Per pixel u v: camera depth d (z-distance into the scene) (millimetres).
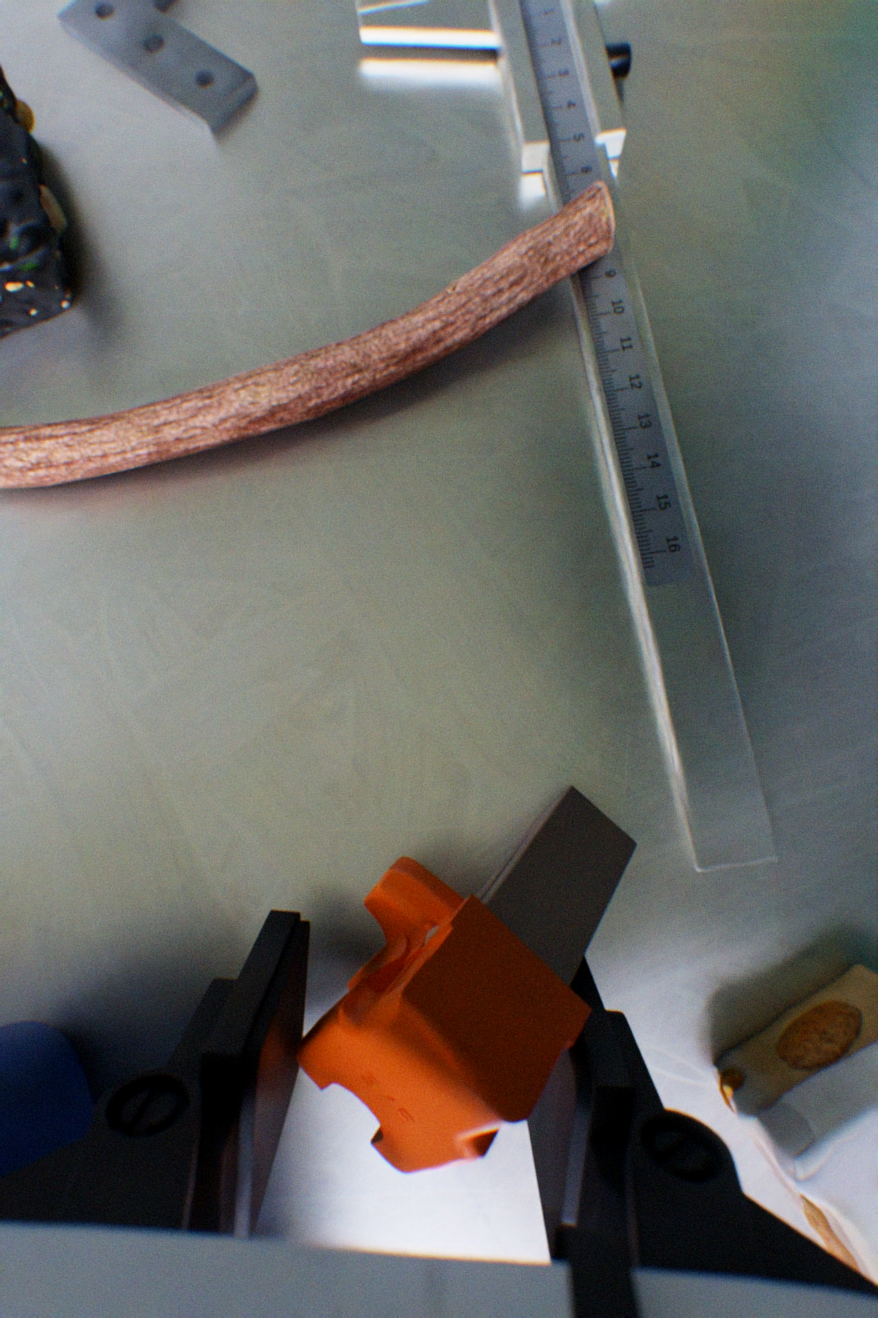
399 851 145
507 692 150
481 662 152
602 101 171
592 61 173
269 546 160
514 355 167
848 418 158
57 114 190
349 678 153
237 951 143
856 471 155
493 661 152
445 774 147
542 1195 103
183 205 181
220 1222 84
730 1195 75
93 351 174
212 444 159
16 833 151
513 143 179
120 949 144
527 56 175
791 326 164
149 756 152
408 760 149
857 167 171
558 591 154
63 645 159
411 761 148
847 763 143
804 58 179
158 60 186
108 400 171
